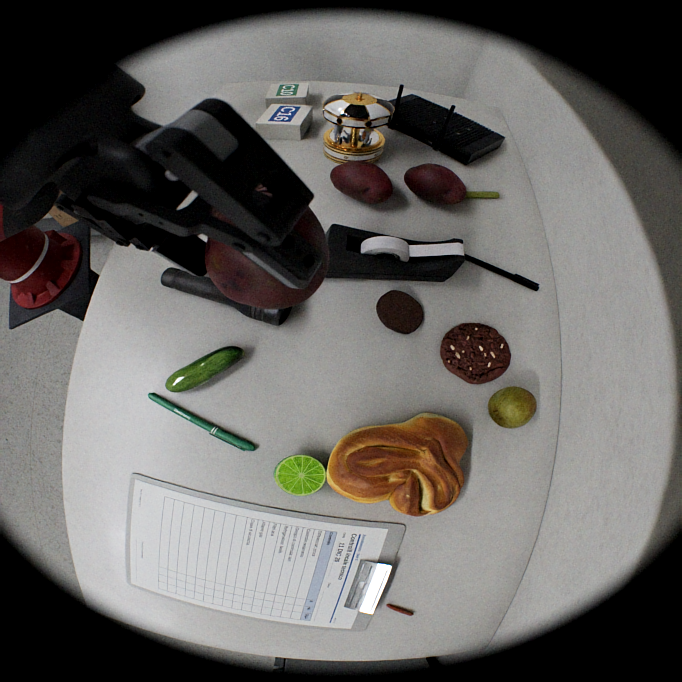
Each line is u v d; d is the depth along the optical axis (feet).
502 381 1.387
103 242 4.617
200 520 1.159
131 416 1.269
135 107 2.993
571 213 1.360
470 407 1.352
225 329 1.388
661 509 0.616
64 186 0.358
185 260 0.627
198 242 0.636
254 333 1.389
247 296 0.580
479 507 1.238
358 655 0.971
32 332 4.162
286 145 1.689
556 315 1.484
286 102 1.704
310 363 1.369
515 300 1.490
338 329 1.410
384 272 1.385
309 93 1.879
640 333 0.936
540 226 1.625
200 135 0.234
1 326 4.144
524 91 1.530
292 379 1.349
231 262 0.534
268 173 0.311
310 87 1.910
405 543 1.186
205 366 1.246
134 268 1.443
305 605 1.064
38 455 3.666
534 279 1.528
